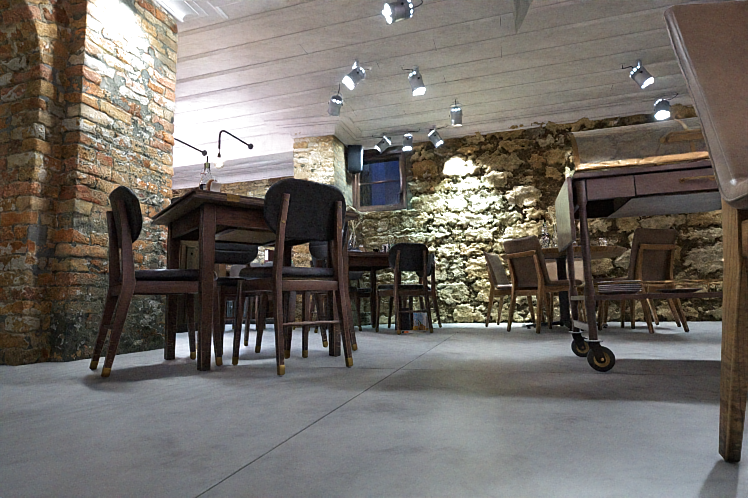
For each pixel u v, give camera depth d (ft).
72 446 3.009
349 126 19.270
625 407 3.743
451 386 4.844
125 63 9.633
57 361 7.965
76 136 8.456
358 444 2.916
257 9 11.684
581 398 4.119
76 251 8.244
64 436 3.252
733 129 2.271
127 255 6.336
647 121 17.686
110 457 2.768
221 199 6.560
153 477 2.425
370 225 20.242
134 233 6.401
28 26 8.174
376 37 13.030
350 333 8.702
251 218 7.106
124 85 9.551
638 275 11.533
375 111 17.868
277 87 15.725
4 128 8.366
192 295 7.902
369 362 6.972
